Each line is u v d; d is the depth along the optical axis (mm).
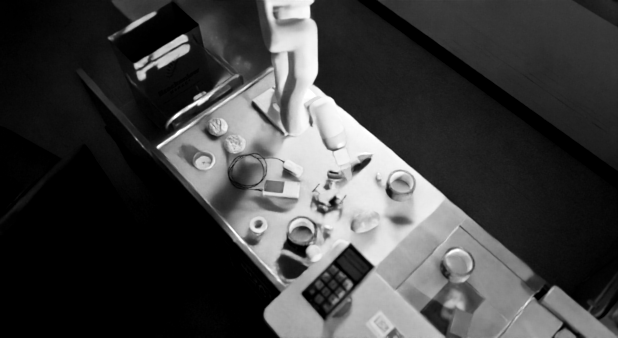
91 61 3184
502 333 1693
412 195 1769
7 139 2327
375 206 1744
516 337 1529
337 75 3168
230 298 2438
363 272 1215
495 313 1564
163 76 2129
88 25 3342
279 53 1666
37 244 1972
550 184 2799
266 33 1388
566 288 2499
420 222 1717
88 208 2175
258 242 1667
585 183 2807
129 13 3407
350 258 1232
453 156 2879
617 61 2369
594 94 2563
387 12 3368
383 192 1772
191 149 1846
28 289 2033
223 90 2007
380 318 1332
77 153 1993
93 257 2529
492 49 2888
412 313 1341
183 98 2308
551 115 2848
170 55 2080
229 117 1923
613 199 2760
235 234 1652
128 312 2394
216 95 1993
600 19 2311
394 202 1753
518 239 2627
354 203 1748
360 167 1822
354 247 1242
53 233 2031
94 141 2879
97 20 3367
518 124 3004
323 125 1517
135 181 2753
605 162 2759
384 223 1712
